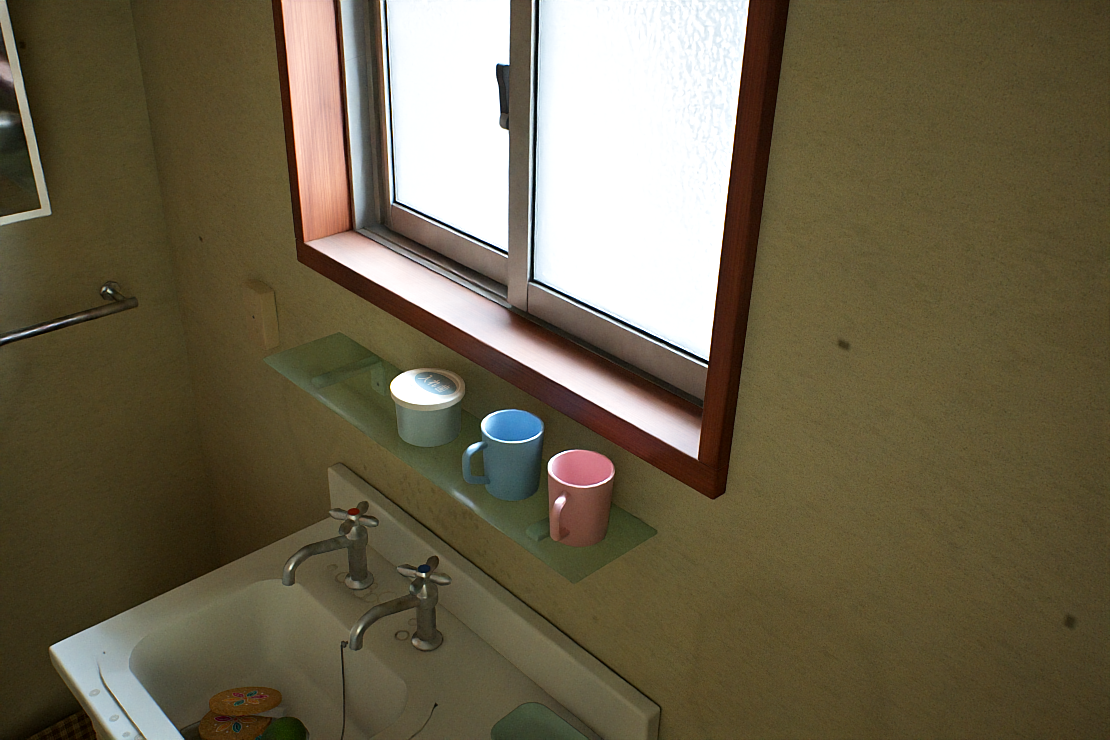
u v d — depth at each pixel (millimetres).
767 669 1046
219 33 1463
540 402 1184
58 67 1609
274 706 1414
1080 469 739
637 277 1110
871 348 835
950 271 764
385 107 1387
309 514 1766
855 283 827
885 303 812
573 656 1259
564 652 1265
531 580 1317
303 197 1410
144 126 1735
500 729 1256
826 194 820
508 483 1121
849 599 936
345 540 1443
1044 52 668
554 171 1153
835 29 770
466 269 1371
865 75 764
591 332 1178
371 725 1398
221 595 1461
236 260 1659
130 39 1667
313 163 1401
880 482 870
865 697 960
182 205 1747
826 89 791
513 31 1114
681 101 991
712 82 957
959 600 849
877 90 761
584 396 1098
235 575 1504
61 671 1349
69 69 1621
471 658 1375
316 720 1435
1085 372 714
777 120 832
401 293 1306
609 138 1075
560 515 1054
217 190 1629
